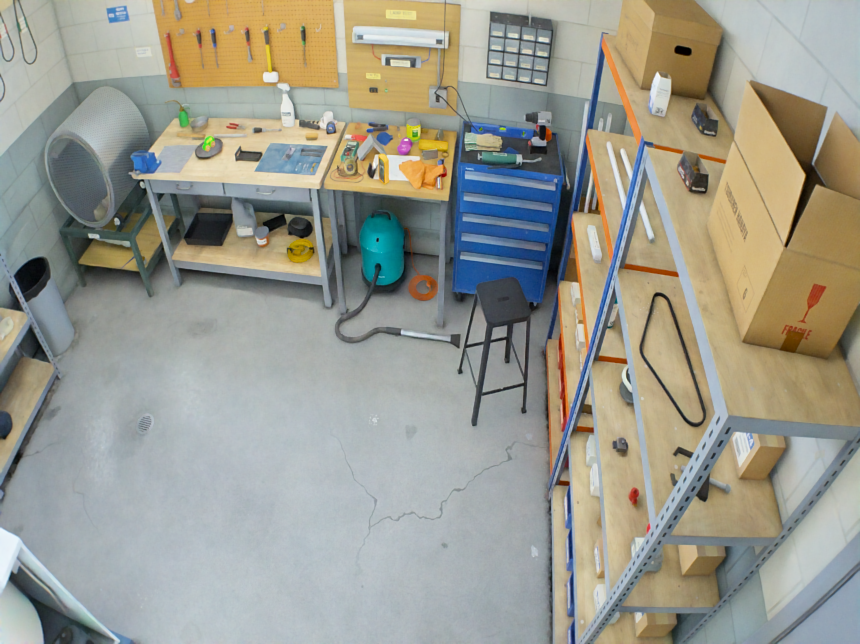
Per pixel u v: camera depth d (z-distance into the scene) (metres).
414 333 3.501
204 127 3.419
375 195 3.797
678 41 1.721
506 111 3.277
